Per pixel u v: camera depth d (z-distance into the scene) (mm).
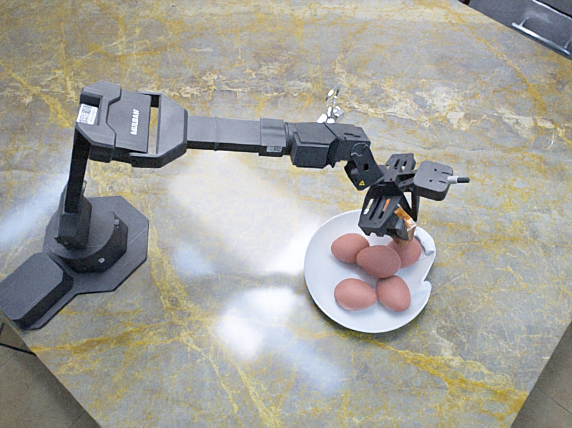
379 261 792
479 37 1162
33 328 827
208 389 791
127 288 868
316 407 780
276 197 956
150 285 871
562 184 976
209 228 924
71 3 1203
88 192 957
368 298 796
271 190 963
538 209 950
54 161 990
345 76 1102
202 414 774
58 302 846
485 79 1102
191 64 1114
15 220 928
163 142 565
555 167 995
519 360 817
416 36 1162
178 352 818
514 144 1020
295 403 783
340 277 872
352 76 1102
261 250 904
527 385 799
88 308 851
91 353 816
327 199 955
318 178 977
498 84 1095
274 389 792
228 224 928
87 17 1181
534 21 1229
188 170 983
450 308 857
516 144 1020
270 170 985
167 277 878
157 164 570
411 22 1184
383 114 1053
